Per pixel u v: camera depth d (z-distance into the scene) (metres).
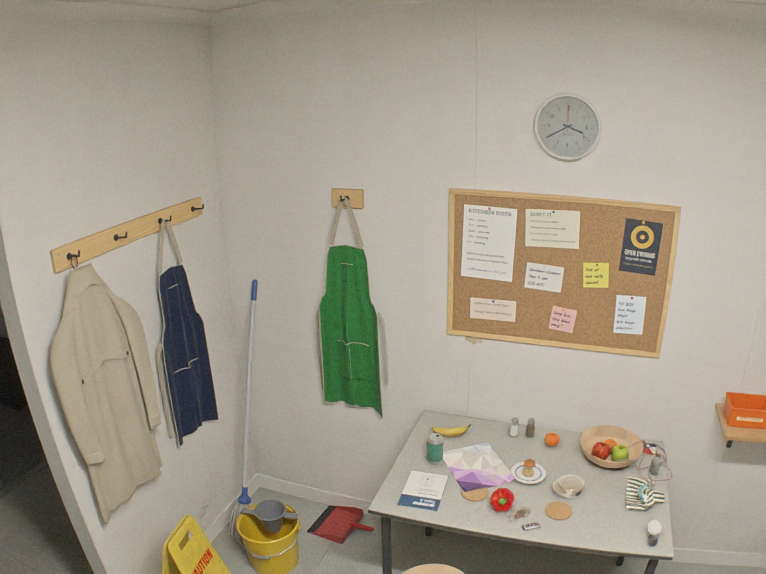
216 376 2.741
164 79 2.132
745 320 1.997
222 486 2.851
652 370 2.205
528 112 2.042
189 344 2.462
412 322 2.508
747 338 2.015
